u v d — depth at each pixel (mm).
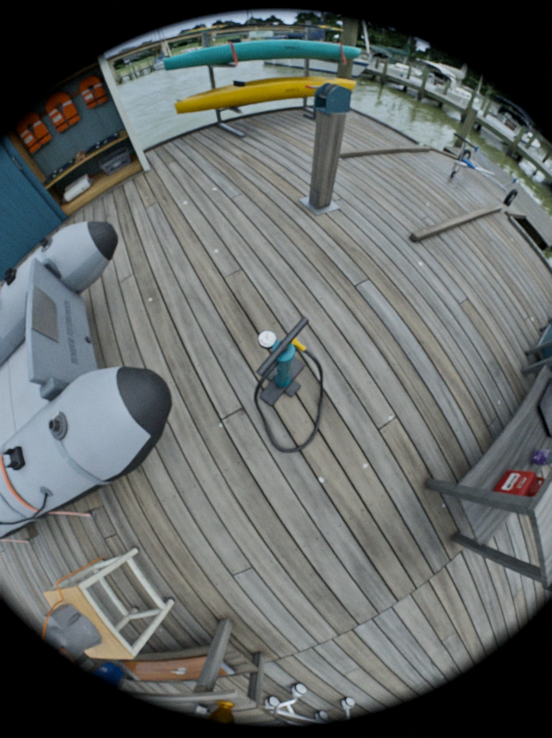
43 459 574
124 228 1784
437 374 1350
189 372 1384
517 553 923
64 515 1112
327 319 1460
